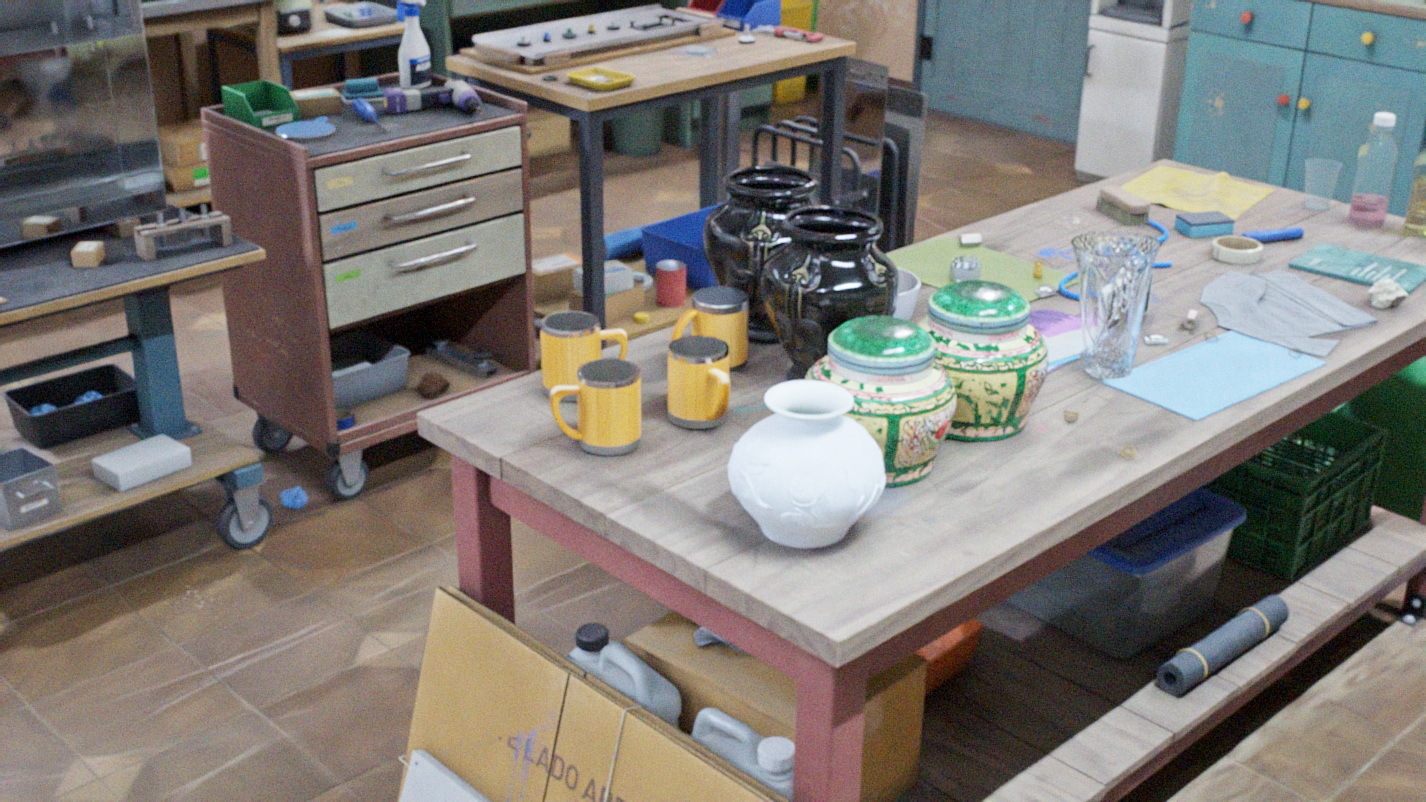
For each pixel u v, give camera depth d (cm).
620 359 223.2
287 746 287.5
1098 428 230.8
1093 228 310.4
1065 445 225.8
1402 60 491.2
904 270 271.0
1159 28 552.2
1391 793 279.7
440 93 366.0
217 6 469.7
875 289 229.2
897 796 244.4
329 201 337.4
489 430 227.7
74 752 285.6
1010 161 619.9
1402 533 320.7
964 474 217.5
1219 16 529.8
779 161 616.2
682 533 202.1
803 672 191.4
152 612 326.3
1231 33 528.4
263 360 369.0
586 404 218.5
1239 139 536.6
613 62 401.3
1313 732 295.2
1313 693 306.4
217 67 539.7
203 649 314.6
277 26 514.1
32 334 454.7
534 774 227.1
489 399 237.0
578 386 219.2
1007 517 206.9
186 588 334.7
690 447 223.7
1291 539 301.6
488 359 391.4
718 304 242.3
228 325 376.9
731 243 247.3
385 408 375.1
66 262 313.8
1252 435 249.3
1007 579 211.6
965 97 672.2
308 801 274.3
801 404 200.5
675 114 627.8
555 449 222.6
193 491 372.7
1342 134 510.8
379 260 350.5
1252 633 279.6
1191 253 298.2
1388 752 290.1
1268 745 291.5
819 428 194.1
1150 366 250.2
